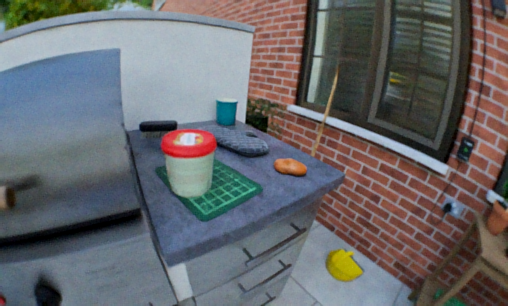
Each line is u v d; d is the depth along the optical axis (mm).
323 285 1025
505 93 322
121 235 232
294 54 1475
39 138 168
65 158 192
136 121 732
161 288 305
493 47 306
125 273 242
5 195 99
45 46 376
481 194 518
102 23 484
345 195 1339
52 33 373
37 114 168
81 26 438
